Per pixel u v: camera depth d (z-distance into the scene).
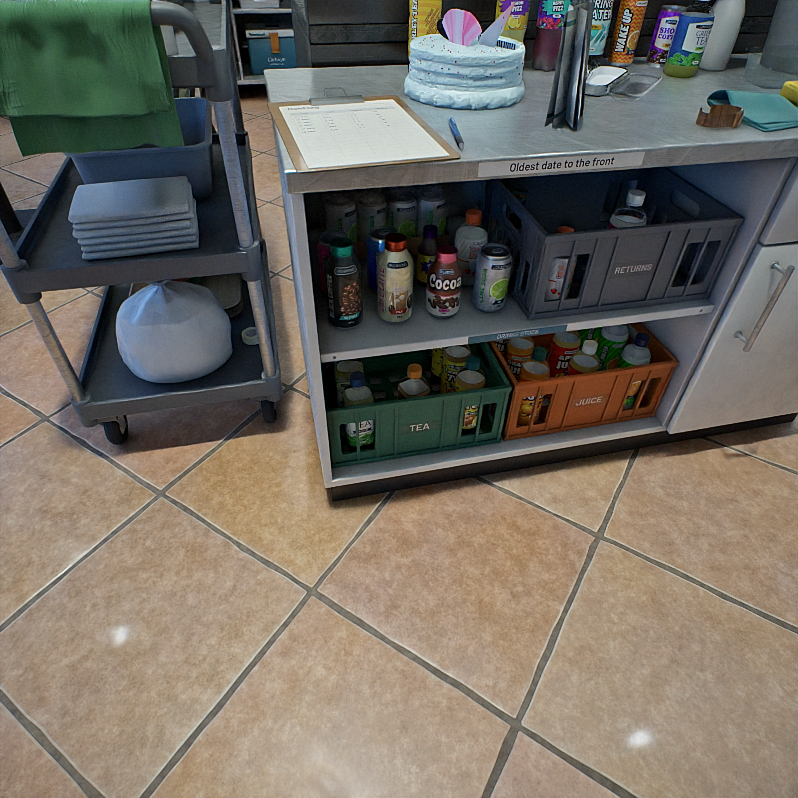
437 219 1.212
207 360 1.315
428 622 1.086
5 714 0.953
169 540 1.210
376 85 1.049
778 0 1.168
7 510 1.259
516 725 0.957
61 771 0.894
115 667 1.013
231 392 1.311
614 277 1.051
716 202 1.073
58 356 1.157
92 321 1.801
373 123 0.869
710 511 1.294
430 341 1.021
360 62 1.180
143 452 1.394
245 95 3.741
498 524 1.257
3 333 1.746
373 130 0.844
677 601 1.128
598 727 0.955
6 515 1.249
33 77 0.783
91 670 1.008
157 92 0.828
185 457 1.385
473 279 1.182
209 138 1.256
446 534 1.235
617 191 1.395
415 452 1.252
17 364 1.635
